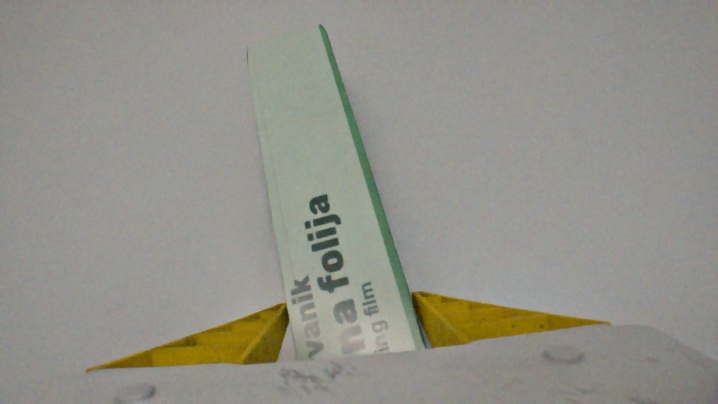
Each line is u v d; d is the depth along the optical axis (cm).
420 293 16.3
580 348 6.3
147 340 19.0
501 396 5.2
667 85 22.3
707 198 19.1
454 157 21.7
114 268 20.9
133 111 25.6
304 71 19.3
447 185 21.0
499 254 19.1
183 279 20.2
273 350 12.3
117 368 8.7
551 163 20.9
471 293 18.5
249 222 21.2
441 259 19.3
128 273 20.7
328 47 19.9
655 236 18.6
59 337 19.5
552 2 26.1
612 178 20.2
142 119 25.2
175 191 22.5
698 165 20.0
